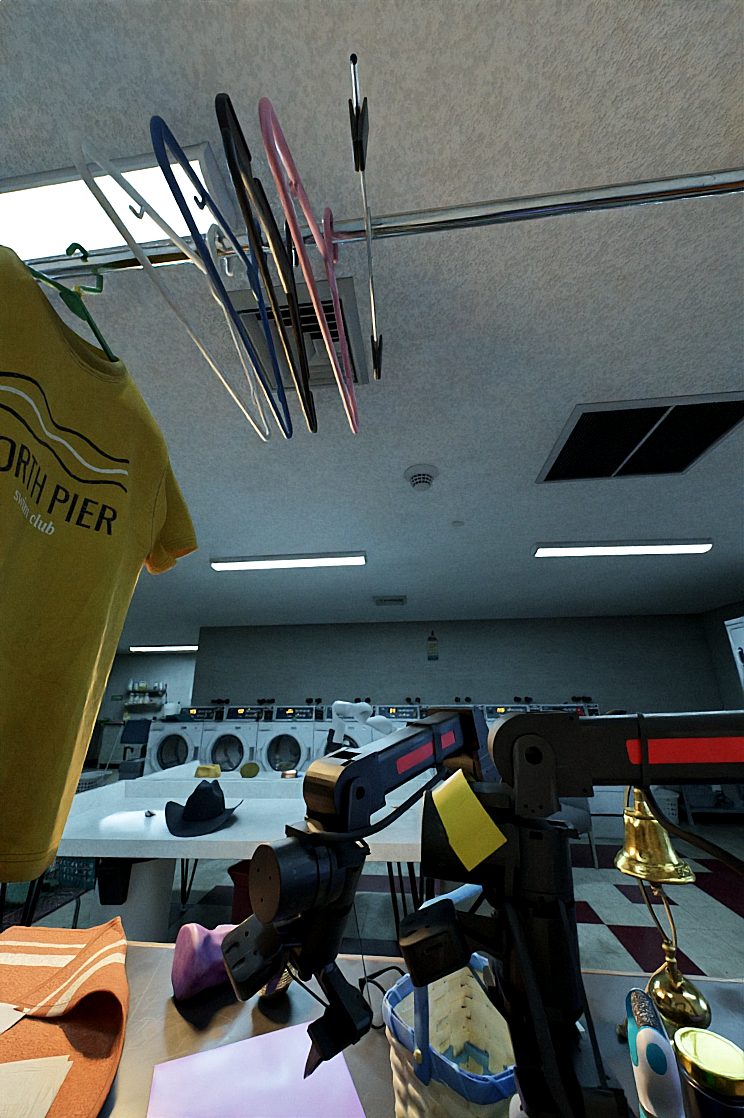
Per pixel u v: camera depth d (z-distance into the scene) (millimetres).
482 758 577
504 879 299
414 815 1897
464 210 525
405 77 736
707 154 843
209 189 832
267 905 366
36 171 862
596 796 4192
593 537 2863
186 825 1687
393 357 1339
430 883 1522
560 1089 219
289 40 693
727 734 298
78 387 527
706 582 4017
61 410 502
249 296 1118
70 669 473
